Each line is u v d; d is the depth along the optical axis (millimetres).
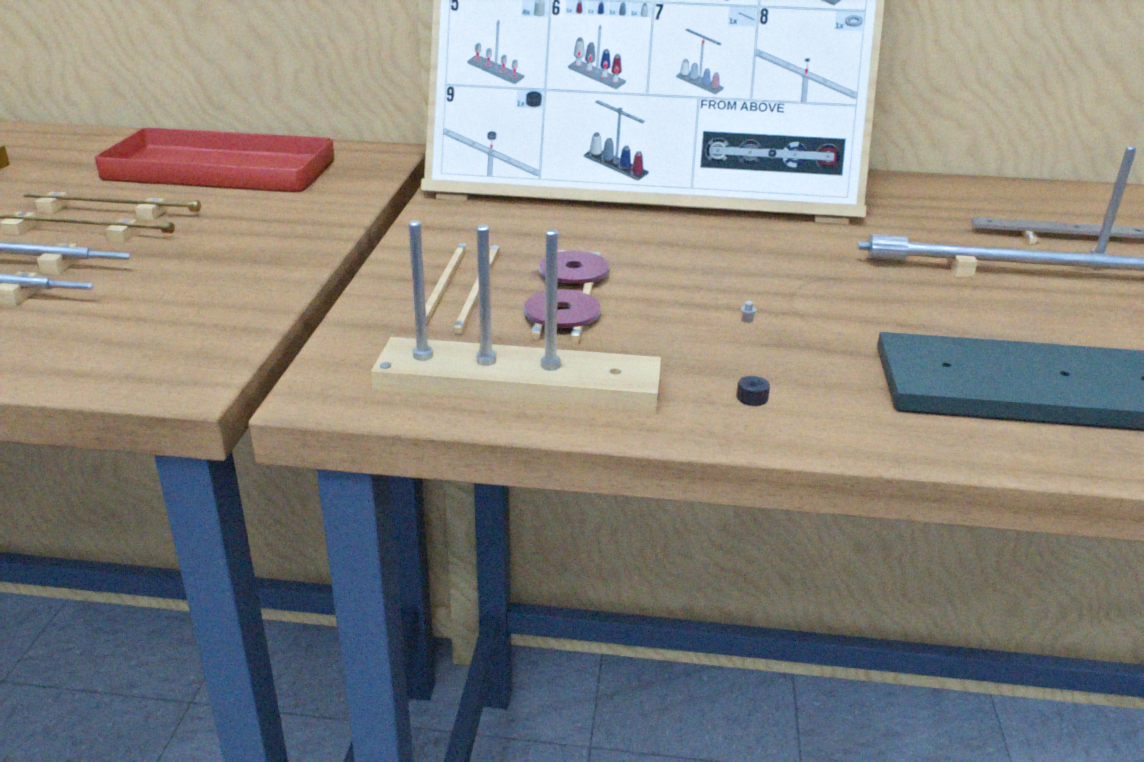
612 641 1456
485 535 1375
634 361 710
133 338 759
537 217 985
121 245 908
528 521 1483
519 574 1536
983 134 1129
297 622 1694
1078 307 835
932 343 742
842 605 1491
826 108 979
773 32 976
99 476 1539
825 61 974
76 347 745
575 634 1458
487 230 654
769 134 987
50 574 1525
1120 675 1375
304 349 749
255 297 822
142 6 1171
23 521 1605
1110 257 873
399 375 691
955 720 1541
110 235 910
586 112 1003
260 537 1562
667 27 986
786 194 992
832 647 1412
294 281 850
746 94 985
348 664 811
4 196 1007
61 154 1121
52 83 1231
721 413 683
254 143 1123
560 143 1008
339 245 917
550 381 684
